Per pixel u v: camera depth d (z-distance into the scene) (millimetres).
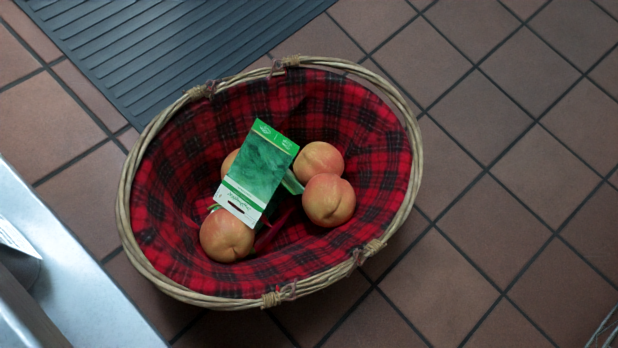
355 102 692
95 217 718
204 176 720
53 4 817
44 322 182
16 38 793
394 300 756
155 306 691
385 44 922
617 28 1027
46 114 758
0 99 753
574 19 1018
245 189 654
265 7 895
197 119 643
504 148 888
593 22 1023
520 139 902
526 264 820
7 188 500
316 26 907
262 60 861
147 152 592
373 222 641
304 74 672
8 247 414
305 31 898
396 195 637
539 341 777
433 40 944
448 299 773
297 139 772
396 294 760
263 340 701
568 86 960
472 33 966
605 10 1041
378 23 935
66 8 818
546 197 868
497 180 866
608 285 831
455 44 951
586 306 811
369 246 586
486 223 831
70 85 780
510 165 879
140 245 555
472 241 815
